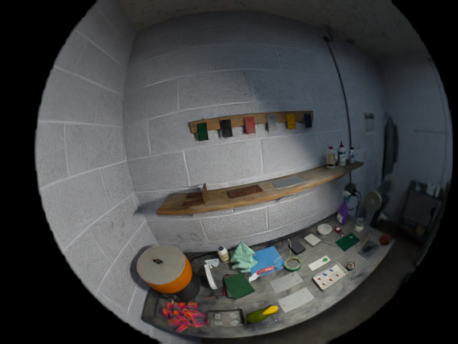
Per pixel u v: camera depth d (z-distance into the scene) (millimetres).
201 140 619
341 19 491
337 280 275
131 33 397
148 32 489
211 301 304
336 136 797
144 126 579
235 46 624
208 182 669
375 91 908
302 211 797
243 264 524
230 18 590
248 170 701
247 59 645
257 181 716
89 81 212
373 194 698
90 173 263
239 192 589
